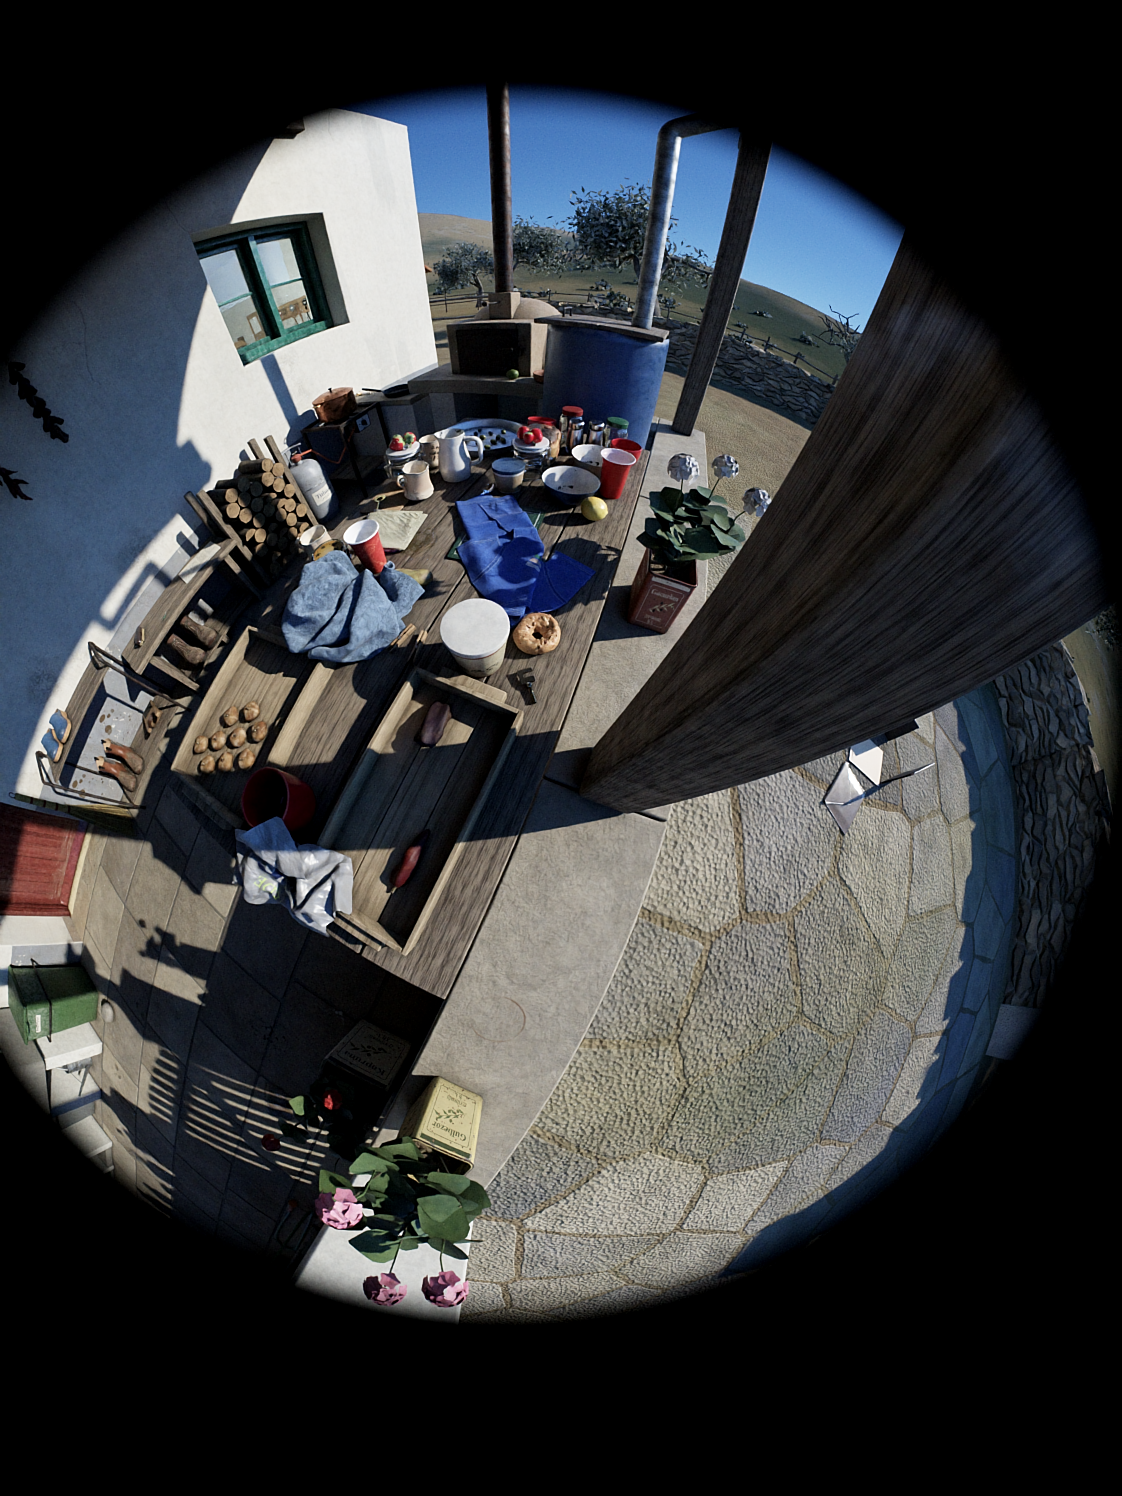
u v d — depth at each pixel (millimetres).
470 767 504
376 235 865
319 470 1665
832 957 854
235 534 1356
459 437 704
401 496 799
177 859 1094
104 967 741
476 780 496
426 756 511
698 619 251
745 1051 744
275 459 1364
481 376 1391
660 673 330
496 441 911
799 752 182
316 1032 838
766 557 145
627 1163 546
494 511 742
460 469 782
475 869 451
